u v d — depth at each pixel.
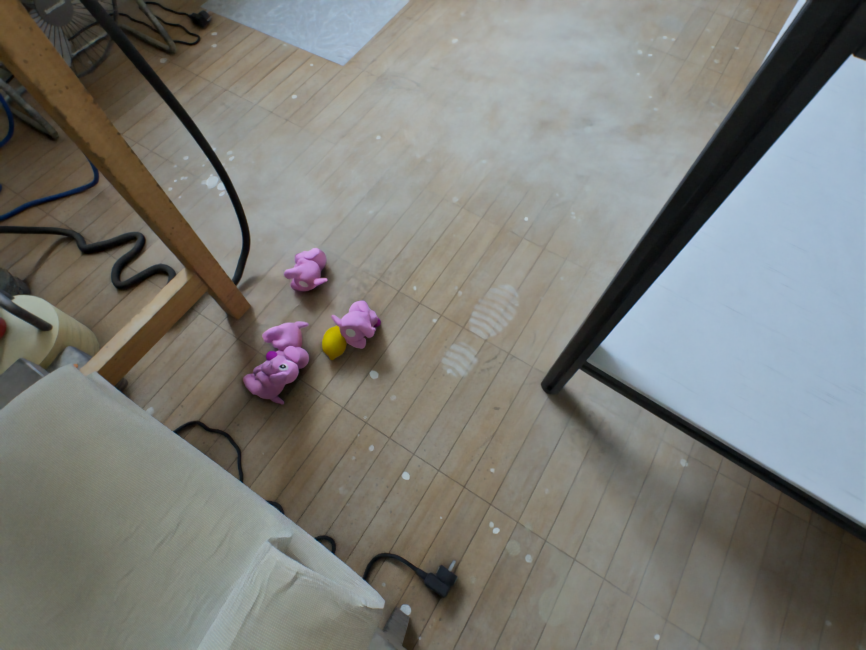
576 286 1.103
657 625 0.808
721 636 0.802
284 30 1.511
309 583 0.360
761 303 0.821
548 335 1.047
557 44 1.493
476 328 1.053
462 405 0.975
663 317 0.807
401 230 1.169
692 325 0.801
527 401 0.980
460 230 1.171
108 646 0.404
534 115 1.351
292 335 0.977
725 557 0.856
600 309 0.647
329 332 0.987
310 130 1.317
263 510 0.446
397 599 0.821
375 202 1.207
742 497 0.900
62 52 1.226
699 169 0.405
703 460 0.930
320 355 1.021
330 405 0.972
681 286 0.834
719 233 0.886
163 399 0.975
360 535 0.866
